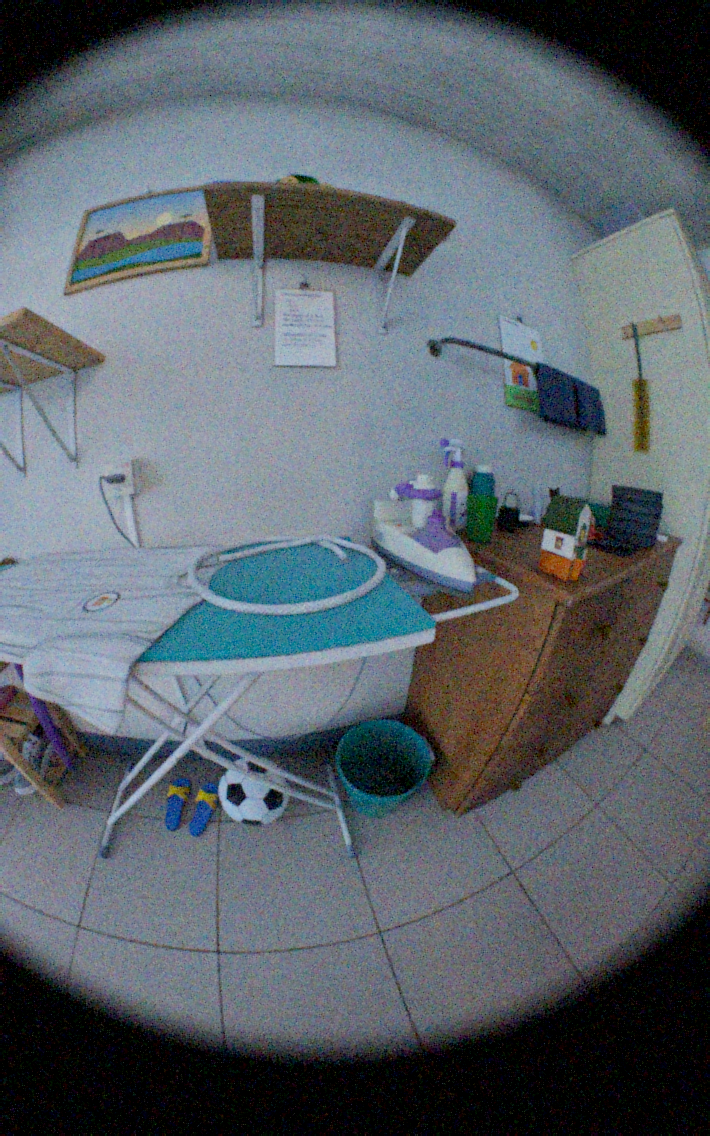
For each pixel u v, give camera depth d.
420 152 0.409
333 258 0.482
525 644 0.382
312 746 0.829
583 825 0.340
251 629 0.264
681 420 0.421
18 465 0.432
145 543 0.569
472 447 0.683
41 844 0.242
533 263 0.581
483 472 0.641
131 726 0.671
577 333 0.678
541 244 0.564
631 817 0.270
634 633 0.463
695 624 0.910
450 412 0.647
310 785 0.595
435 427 0.648
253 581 0.380
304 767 0.766
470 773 0.472
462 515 0.638
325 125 0.338
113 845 0.358
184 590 0.336
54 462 0.472
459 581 0.335
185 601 0.305
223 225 0.339
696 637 0.808
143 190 0.326
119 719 0.204
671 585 0.498
